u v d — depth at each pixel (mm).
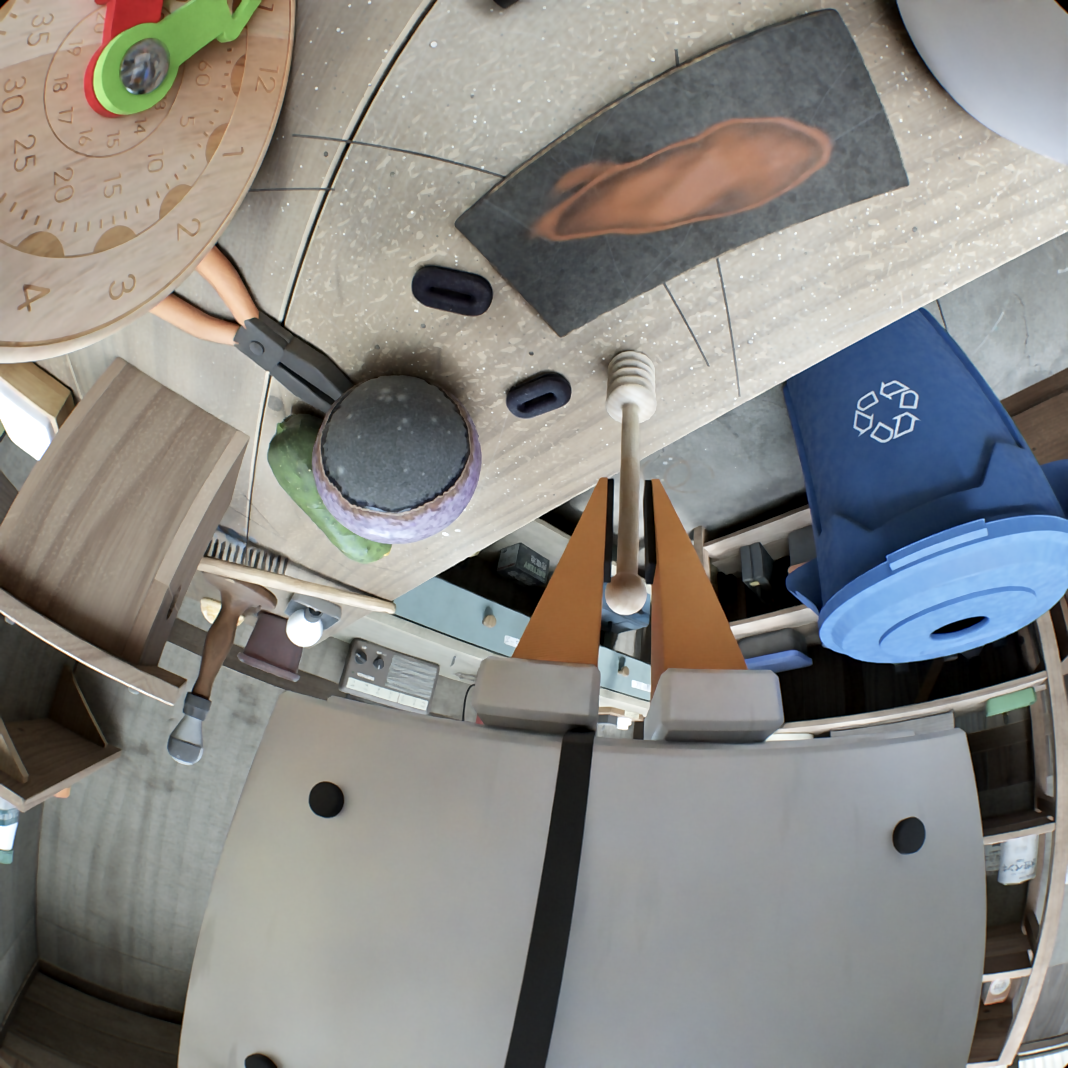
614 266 123
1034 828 349
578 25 62
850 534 611
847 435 673
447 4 57
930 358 560
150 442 203
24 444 227
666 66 69
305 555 430
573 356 172
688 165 87
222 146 69
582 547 103
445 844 51
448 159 105
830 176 76
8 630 348
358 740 63
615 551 1922
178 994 428
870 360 651
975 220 68
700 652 78
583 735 63
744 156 80
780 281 121
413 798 56
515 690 73
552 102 85
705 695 68
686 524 1701
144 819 627
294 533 384
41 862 369
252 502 343
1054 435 583
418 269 144
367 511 161
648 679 1319
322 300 159
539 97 84
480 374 189
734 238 104
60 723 523
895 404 578
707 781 53
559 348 170
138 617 180
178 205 69
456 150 102
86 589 159
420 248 136
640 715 1360
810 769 51
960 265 84
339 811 54
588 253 120
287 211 121
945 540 410
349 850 50
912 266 95
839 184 77
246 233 128
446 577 1420
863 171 70
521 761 59
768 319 136
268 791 57
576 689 72
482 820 53
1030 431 658
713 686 69
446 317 163
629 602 115
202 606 800
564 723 70
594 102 83
